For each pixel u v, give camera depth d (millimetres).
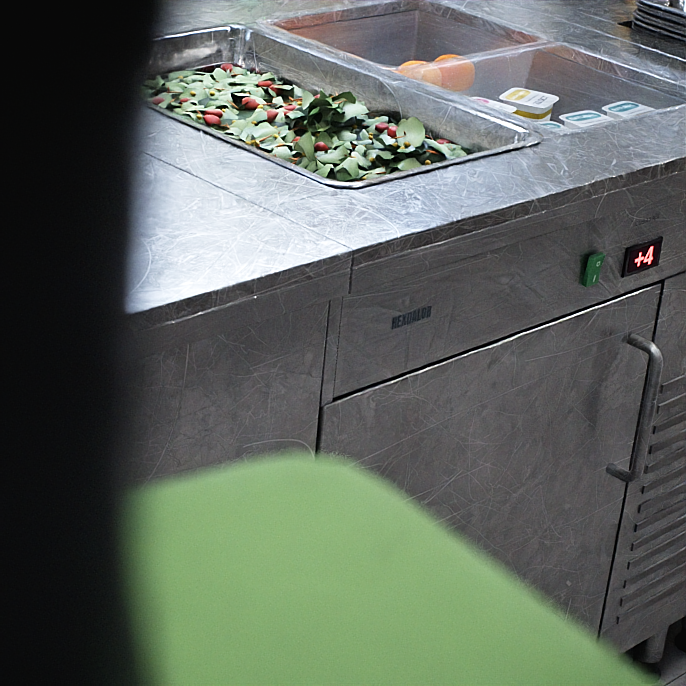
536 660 228
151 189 76
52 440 75
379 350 1703
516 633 233
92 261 73
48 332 73
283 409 1629
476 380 1837
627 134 1970
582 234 1877
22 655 78
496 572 251
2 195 68
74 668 81
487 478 1920
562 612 2151
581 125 2084
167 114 1883
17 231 69
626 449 2113
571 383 1970
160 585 236
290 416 1639
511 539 2002
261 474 267
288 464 271
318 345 1630
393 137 1964
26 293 71
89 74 69
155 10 70
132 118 72
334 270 1576
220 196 1677
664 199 1968
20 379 72
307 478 266
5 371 72
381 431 1753
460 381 1817
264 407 1609
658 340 2072
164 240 1565
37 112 68
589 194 1815
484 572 249
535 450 1968
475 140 1987
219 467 1595
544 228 1781
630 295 1991
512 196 1748
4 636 77
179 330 1465
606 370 2013
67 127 69
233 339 1546
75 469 77
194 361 1521
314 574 242
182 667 220
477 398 1850
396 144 1938
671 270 2035
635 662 2511
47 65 67
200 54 2208
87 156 71
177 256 1534
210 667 220
